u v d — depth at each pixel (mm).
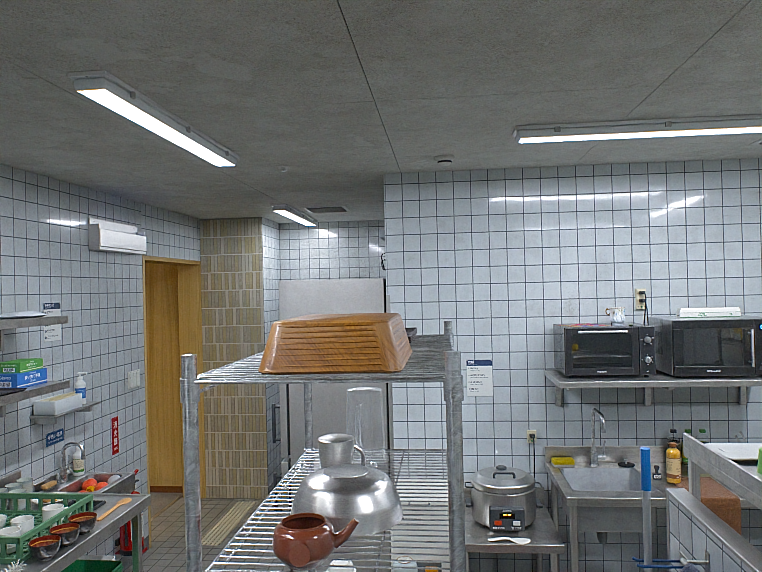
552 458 3420
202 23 1525
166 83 1955
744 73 1988
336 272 6058
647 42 1714
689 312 3204
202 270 5577
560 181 3497
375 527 1225
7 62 1743
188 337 5589
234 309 5545
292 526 1145
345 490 1241
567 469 3346
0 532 2399
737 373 3017
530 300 3512
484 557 3534
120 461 4131
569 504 2883
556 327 3367
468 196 3550
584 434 3478
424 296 3574
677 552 1847
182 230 5220
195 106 2205
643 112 2423
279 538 1064
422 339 1684
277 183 3833
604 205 3471
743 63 1896
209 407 5567
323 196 4415
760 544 3379
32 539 2368
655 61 1863
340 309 3726
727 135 2839
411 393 3580
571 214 3490
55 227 3497
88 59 1738
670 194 3434
